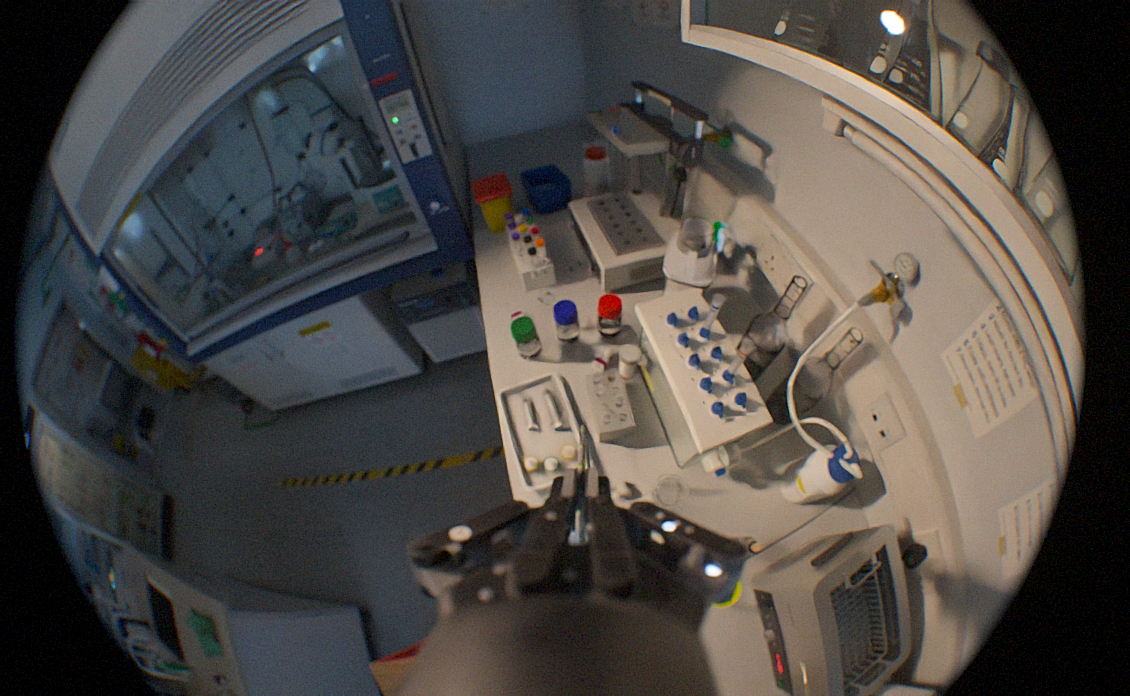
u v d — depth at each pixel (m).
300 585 1.095
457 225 0.999
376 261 1.021
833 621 0.186
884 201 0.297
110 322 1.058
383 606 1.073
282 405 1.656
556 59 1.261
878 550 0.229
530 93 1.393
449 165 0.980
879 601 0.182
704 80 0.609
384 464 1.526
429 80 1.000
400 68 0.568
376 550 1.251
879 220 0.321
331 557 1.216
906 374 0.318
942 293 0.226
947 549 0.136
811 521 0.437
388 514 1.364
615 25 0.854
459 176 1.181
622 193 0.924
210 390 2.006
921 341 0.281
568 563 0.094
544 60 1.256
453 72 1.209
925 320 0.268
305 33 0.392
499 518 0.123
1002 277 0.058
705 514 0.500
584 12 1.013
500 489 1.408
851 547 0.254
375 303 1.346
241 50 0.329
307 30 0.388
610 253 0.773
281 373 1.417
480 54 1.166
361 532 1.307
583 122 1.572
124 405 2.028
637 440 0.606
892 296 0.311
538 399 0.683
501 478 1.439
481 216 1.111
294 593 1.058
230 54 0.342
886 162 0.144
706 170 0.706
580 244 0.924
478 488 1.420
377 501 1.407
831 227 0.436
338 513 1.368
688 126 0.774
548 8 1.026
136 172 0.332
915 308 0.286
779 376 0.629
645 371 0.631
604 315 0.681
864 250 0.373
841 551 0.266
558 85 1.382
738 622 0.361
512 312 0.832
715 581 0.079
